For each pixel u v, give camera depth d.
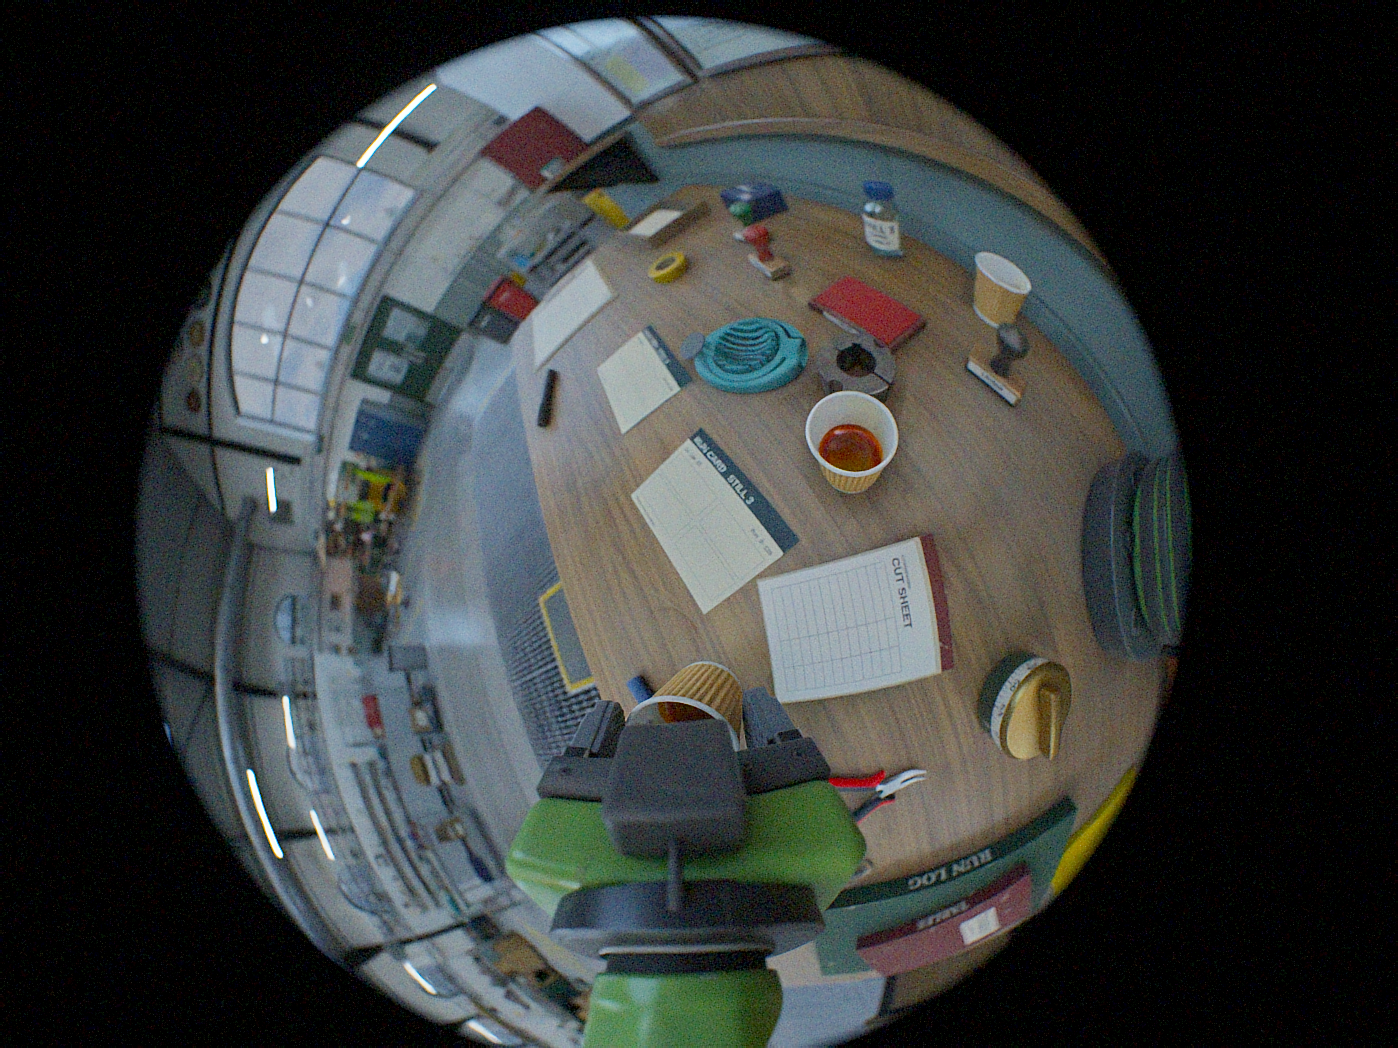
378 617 5.573
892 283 0.179
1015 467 0.123
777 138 0.133
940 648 0.149
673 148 0.280
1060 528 0.092
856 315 0.195
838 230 0.208
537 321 0.573
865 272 0.196
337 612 5.724
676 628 0.279
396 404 4.368
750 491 0.254
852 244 0.200
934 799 0.119
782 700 0.209
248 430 1.715
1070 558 0.083
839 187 0.170
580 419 0.401
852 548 0.205
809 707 0.203
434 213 1.706
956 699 0.136
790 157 0.164
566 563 0.374
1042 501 0.106
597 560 0.344
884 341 0.182
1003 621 0.124
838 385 0.197
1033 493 0.112
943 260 0.133
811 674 0.201
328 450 3.761
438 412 4.693
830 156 0.118
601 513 0.350
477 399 3.185
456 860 2.362
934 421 0.169
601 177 0.419
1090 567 0.061
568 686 1.575
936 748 0.135
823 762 0.070
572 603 0.359
